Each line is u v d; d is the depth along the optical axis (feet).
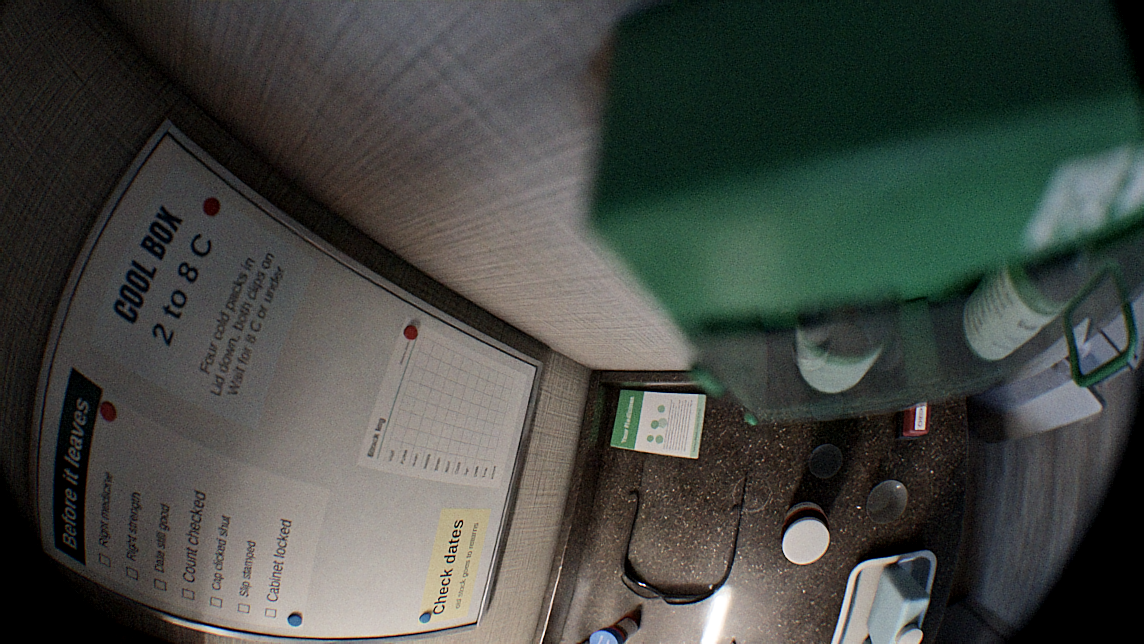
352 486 0.755
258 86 0.532
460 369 1.173
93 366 0.281
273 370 0.682
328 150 0.680
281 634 0.356
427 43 0.430
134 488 0.264
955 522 0.478
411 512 0.869
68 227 0.279
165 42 0.415
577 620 1.165
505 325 1.448
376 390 0.910
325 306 0.843
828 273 0.186
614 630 0.921
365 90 0.519
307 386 0.747
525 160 0.601
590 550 1.418
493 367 1.297
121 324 0.372
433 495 0.952
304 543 0.572
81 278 0.293
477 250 0.929
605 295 1.005
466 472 1.079
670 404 1.676
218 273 0.612
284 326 0.734
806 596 0.731
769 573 0.904
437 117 0.550
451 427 1.084
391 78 0.491
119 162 0.413
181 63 0.474
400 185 0.742
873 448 0.960
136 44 0.403
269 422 0.634
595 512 1.548
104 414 0.267
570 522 1.420
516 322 1.407
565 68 0.434
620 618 1.086
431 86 0.496
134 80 0.427
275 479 0.590
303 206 0.866
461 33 0.411
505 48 0.423
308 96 0.545
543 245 0.834
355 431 0.821
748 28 0.210
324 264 0.863
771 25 0.197
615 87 0.267
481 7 0.376
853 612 0.537
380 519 0.781
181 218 0.544
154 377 0.417
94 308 0.315
